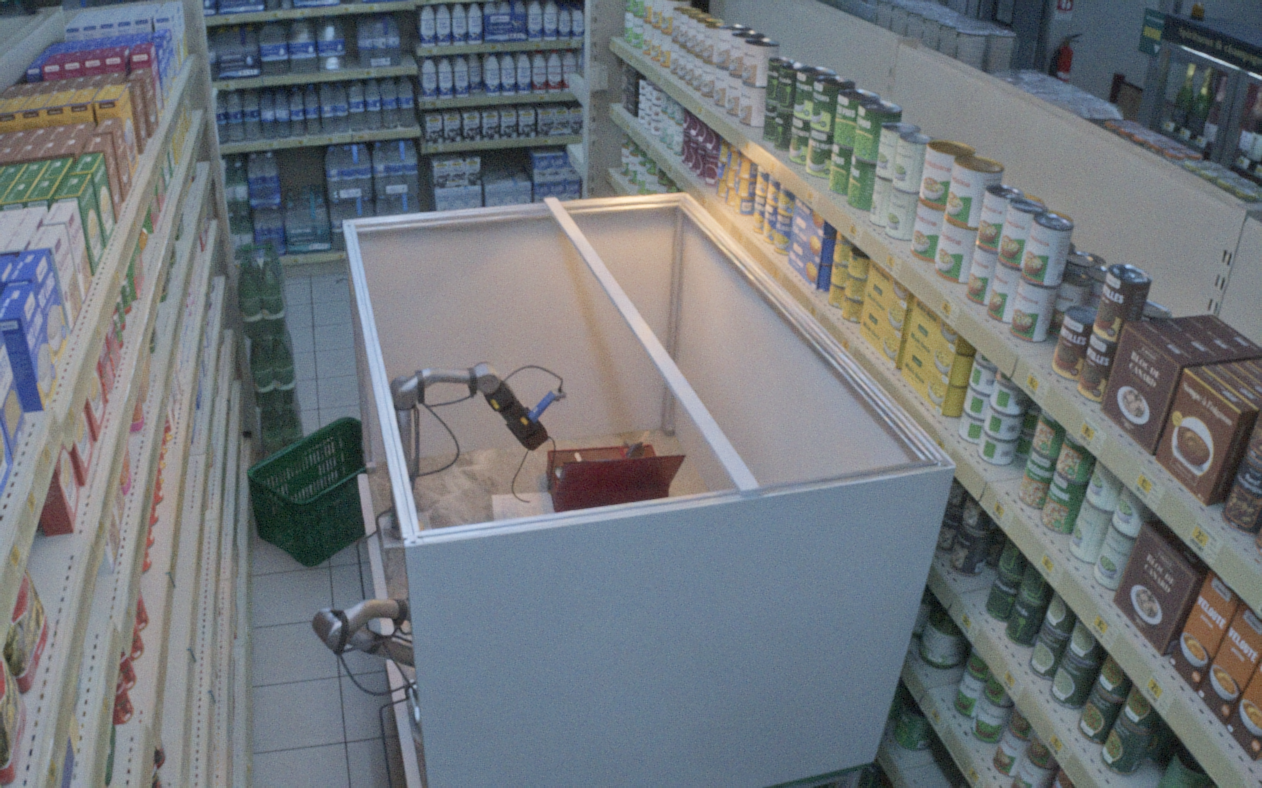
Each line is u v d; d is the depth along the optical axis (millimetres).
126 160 2373
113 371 2054
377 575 2916
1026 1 7160
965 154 1960
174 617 2468
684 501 1818
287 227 6235
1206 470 1355
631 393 3458
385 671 3565
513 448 3454
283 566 4042
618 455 3313
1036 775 1844
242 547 3932
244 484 4284
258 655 3623
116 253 2060
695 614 1932
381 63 5895
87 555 1576
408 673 2590
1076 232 2168
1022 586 1853
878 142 2248
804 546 1904
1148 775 1601
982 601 2003
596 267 2618
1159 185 1887
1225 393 1320
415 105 6525
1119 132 2444
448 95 6070
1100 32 7157
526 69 6078
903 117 2823
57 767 1250
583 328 3295
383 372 2202
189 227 3334
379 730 3336
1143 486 1450
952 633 2152
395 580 2894
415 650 1831
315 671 3561
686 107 3220
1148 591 1499
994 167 1908
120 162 2301
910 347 2175
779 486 1848
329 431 4345
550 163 6357
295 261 6305
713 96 3167
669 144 3576
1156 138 2389
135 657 2005
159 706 1942
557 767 2077
